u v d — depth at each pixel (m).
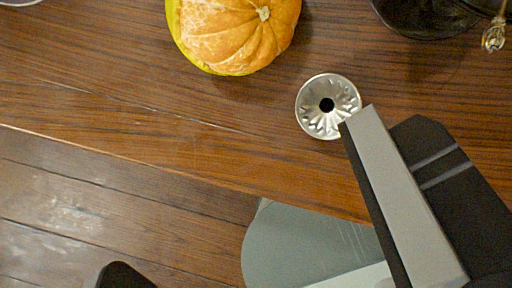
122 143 0.278
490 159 0.247
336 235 0.699
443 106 0.246
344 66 0.250
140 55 0.267
